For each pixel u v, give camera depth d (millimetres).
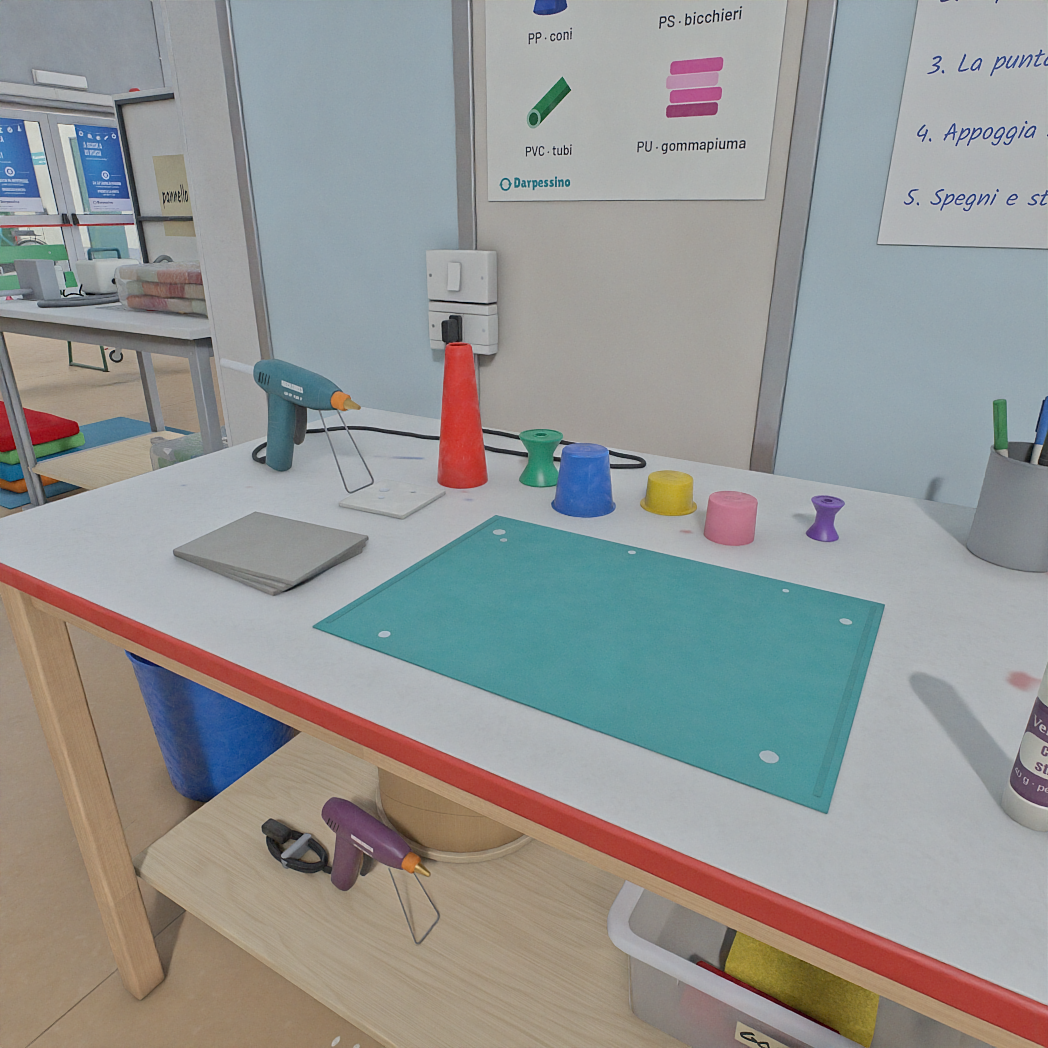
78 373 5127
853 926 352
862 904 361
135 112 4980
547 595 650
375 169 1217
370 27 1136
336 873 964
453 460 896
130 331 1990
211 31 1513
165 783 1442
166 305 2163
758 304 983
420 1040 801
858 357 942
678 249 1012
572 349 1144
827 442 997
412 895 973
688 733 478
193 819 1094
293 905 958
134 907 997
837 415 979
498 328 1199
